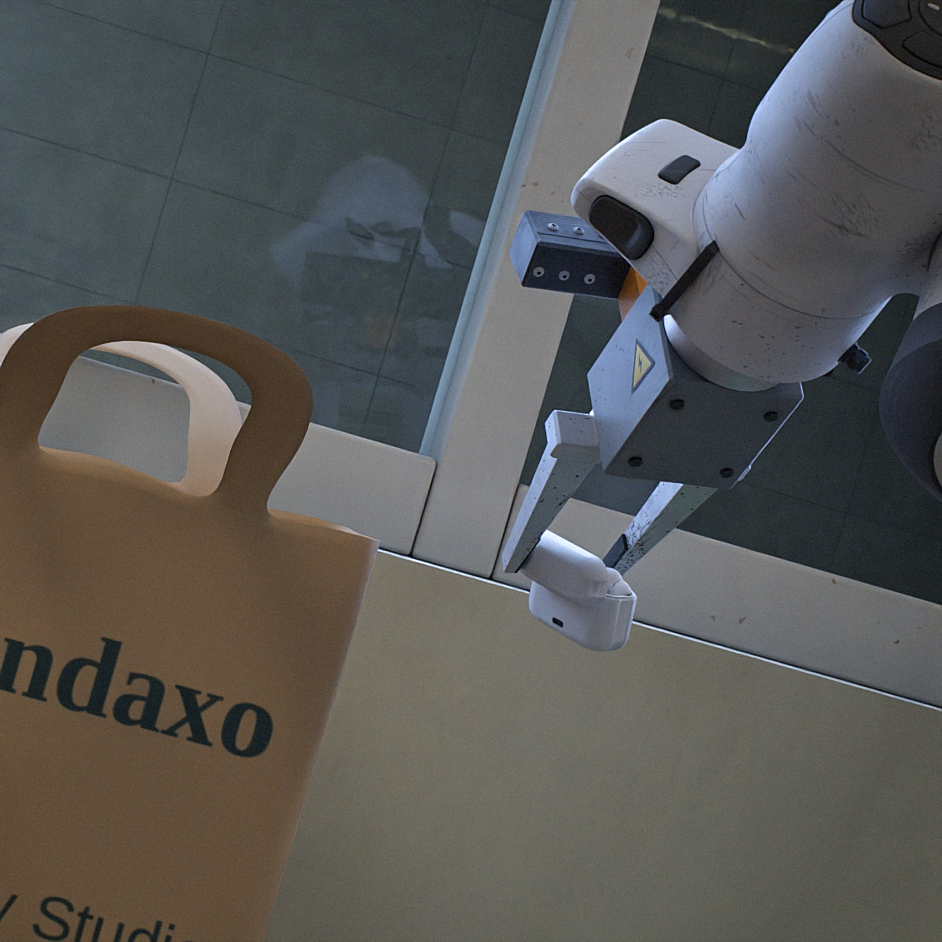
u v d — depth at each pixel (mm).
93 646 1175
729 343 994
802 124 918
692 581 1426
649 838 1388
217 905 1183
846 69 896
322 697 1185
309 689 1183
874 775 1402
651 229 1003
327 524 1286
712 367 1026
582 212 1028
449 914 1376
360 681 1365
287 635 1184
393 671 1367
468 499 1409
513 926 1381
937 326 880
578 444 1100
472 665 1372
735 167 975
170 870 1181
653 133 1041
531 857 1381
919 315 904
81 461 1162
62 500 1165
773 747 1395
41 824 1174
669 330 1039
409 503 1405
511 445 1410
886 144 896
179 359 1367
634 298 1122
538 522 1158
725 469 1083
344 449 1399
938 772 1407
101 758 1177
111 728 1177
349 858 1368
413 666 1368
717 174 990
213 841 1183
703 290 990
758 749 1394
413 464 1404
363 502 1402
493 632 1373
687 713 1388
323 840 1366
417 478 1405
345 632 1186
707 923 1394
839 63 899
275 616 1183
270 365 1091
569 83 1406
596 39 1406
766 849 1397
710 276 984
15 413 1147
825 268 952
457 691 1372
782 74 941
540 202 1406
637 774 1386
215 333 1072
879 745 1402
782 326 976
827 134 909
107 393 1382
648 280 1016
